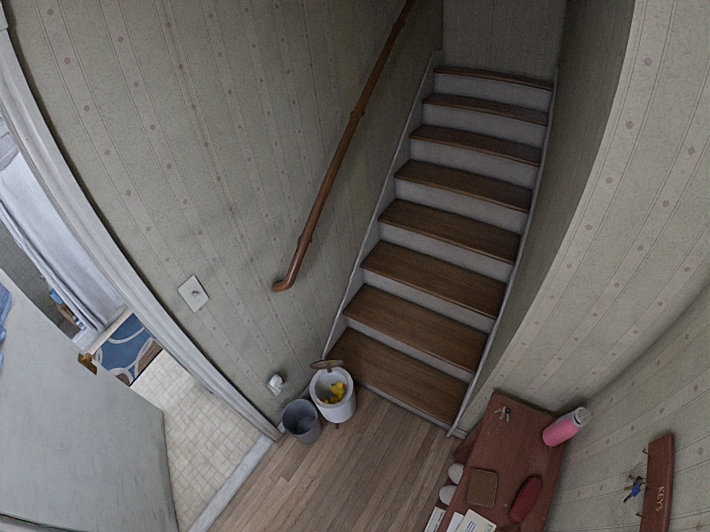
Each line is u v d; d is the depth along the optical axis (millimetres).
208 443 1620
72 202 442
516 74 1695
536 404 943
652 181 345
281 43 765
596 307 571
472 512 681
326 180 1146
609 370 644
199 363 921
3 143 1097
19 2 186
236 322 1051
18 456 534
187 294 813
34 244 1546
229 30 604
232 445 1612
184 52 537
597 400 700
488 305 1486
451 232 1642
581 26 639
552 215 751
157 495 1230
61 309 1987
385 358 1759
